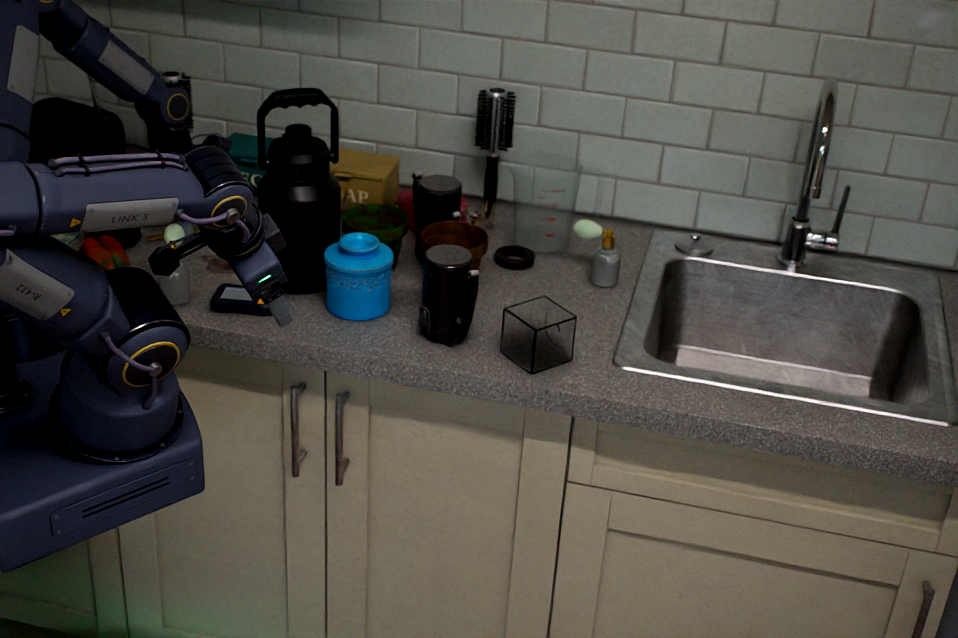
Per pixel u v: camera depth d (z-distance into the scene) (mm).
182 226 2143
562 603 2061
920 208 2188
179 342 1418
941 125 2111
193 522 2192
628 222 2334
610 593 2037
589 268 2163
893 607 1904
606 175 2302
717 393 1836
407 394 1939
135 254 2118
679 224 2312
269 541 2169
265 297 1454
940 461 1721
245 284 1420
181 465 1535
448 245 1904
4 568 1428
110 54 1913
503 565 2064
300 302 2005
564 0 2170
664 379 1862
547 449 1923
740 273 2204
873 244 2238
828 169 2195
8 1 1750
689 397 1823
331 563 2146
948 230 2193
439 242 2087
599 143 2276
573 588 2040
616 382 1848
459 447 1972
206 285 2037
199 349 1998
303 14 2300
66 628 2396
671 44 2158
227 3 2328
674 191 2284
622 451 1900
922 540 1835
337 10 2279
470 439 1960
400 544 2098
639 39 2168
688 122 2217
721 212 2280
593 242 2253
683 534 1936
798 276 2181
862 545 1865
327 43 2315
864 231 2231
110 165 1246
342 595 2176
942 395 1860
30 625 2518
